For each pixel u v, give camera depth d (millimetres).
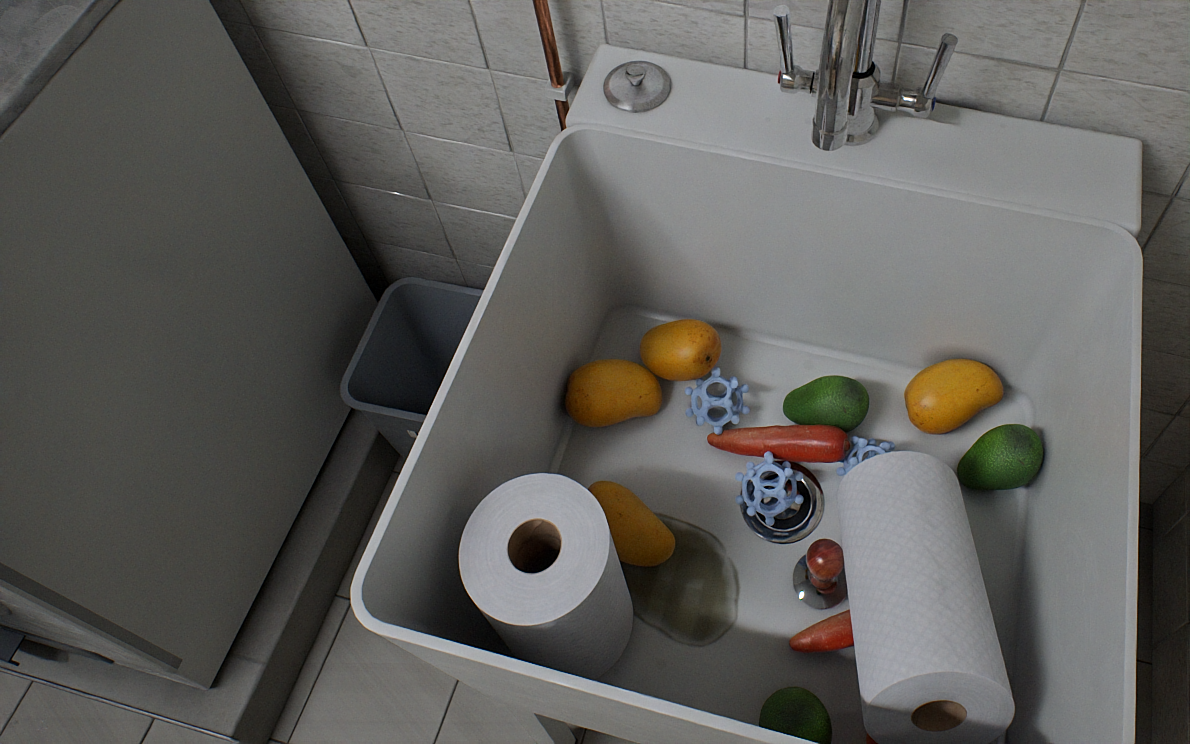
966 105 1043
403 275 1671
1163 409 1413
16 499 990
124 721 1481
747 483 1115
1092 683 773
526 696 866
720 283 1162
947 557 906
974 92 1025
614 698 708
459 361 863
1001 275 1027
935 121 1015
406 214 1509
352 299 1556
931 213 983
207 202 1183
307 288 1427
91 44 973
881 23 984
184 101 1113
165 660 1272
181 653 1301
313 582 1502
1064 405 1037
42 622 1157
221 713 1377
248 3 1204
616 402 1111
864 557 930
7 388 954
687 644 1019
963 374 1120
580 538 852
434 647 729
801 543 1077
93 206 1015
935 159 986
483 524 860
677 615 1035
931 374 1125
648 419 1162
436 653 750
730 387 1124
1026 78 993
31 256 952
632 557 1024
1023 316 1069
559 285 1064
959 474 1101
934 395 1111
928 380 1121
